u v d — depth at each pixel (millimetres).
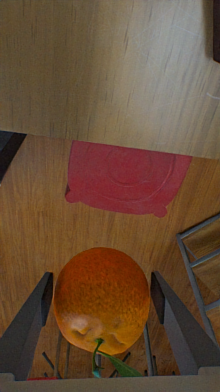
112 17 269
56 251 1501
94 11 265
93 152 657
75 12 265
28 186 1260
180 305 147
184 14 269
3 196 1286
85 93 309
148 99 315
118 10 266
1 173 662
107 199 736
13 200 1301
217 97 316
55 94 308
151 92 311
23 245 1468
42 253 1506
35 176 1232
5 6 261
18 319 132
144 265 1588
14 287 1663
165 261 1576
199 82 306
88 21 270
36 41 278
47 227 1402
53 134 335
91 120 327
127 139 342
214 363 109
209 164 1227
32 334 131
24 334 122
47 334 1973
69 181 698
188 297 1779
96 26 272
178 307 145
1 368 104
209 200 1340
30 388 78
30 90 305
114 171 688
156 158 672
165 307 156
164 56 290
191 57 291
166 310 153
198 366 107
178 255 1551
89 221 1389
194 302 1812
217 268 1235
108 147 651
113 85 305
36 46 281
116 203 744
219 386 80
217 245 1425
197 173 1251
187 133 340
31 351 129
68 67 293
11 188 1263
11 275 1600
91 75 298
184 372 122
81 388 78
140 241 1479
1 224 1381
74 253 1514
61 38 277
